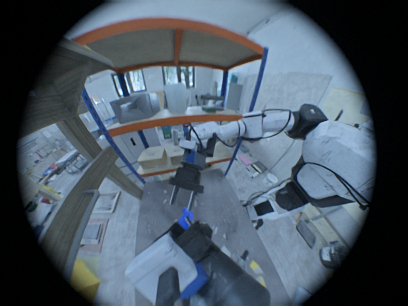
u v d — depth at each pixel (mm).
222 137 284
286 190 297
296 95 695
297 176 213
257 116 238
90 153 166
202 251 81
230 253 227
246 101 1745
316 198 132
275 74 854
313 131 147
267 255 189
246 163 1715
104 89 1950
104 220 726
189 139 173
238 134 294
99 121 225
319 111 132
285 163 1036
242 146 2277
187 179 222
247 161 1768
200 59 366
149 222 326
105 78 1714
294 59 478
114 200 1008
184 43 212
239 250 231
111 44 113
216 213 374
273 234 657
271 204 333
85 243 402
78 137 126
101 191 1085
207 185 511
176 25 107
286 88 791
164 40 179
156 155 532
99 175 180
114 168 270
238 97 1875
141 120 313
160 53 266
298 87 622
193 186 210
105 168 209
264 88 1162
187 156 211
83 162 1517
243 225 314
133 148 985
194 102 3565
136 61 285
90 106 175
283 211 851
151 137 1040
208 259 62
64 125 86
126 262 445
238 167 1659
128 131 306
